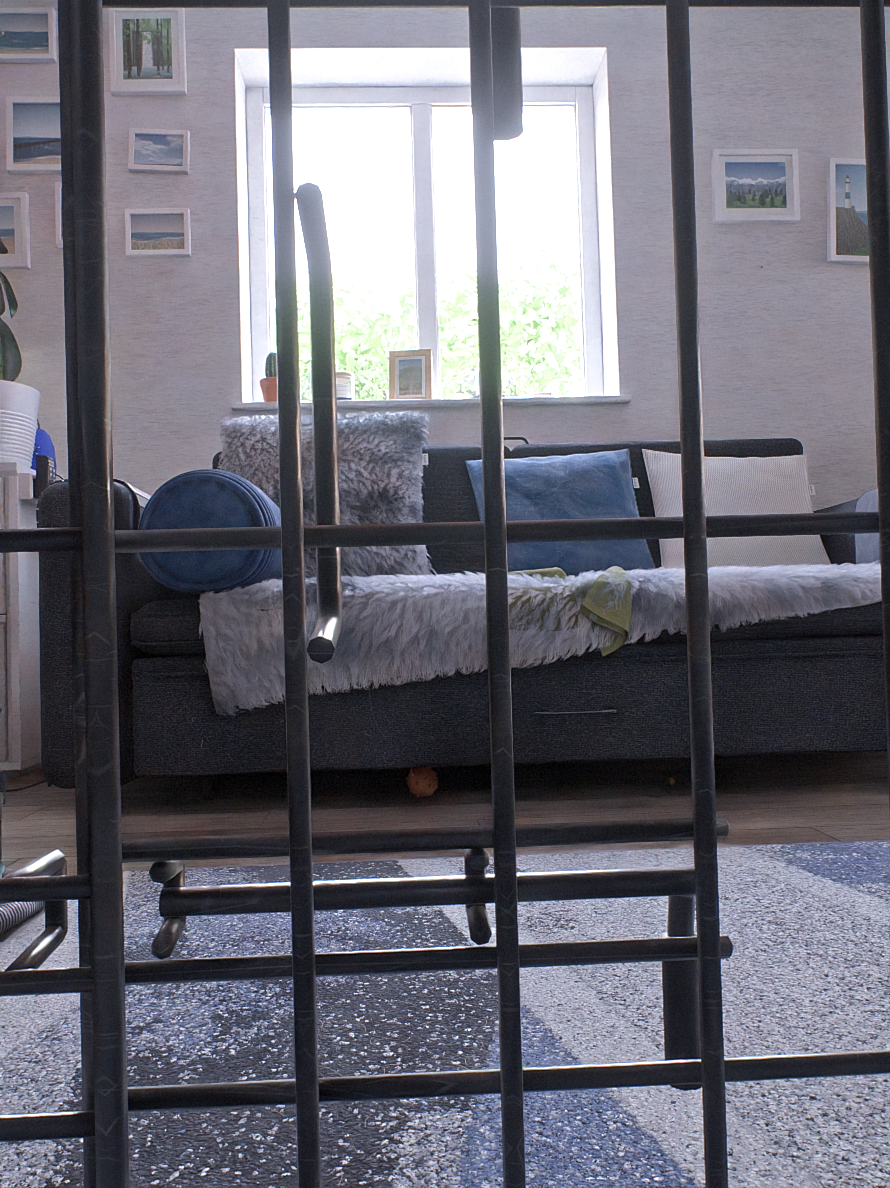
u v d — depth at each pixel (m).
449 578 1.785
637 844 1.430
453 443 2.810
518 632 1.729
